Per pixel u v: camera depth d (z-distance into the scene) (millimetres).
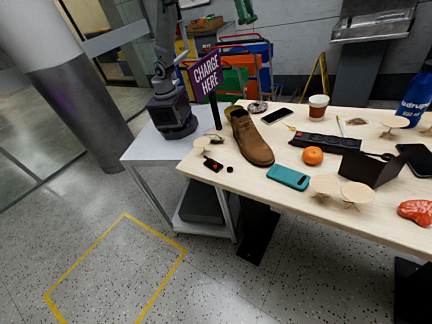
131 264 1620
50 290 1621
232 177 763
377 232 516
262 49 2100
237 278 1375
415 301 1022
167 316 1308
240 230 1622
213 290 1355
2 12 1479
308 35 2376
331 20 2188
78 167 2847
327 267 1304
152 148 1120
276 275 1335
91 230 1968
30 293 1644
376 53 1993
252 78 2178
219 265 1463
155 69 929
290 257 1395
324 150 746
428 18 1859
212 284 1383
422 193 563
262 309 1223
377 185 595
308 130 860
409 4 1828
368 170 572
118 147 2373
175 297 1376
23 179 2937
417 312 983
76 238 1938
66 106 1937
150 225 1854
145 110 3752
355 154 579
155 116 1059
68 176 2738
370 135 760
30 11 1541
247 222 1299
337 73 2265
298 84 2800
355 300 1162
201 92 824
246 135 809
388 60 2163
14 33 1556
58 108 1962
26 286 1696
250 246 1497
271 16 2447
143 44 3837
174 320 1284
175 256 1587
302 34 2400
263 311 1215
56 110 1998
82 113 2009
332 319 1126
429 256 469
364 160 566
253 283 1332
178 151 1045
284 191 666
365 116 843
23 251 1971
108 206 2154
